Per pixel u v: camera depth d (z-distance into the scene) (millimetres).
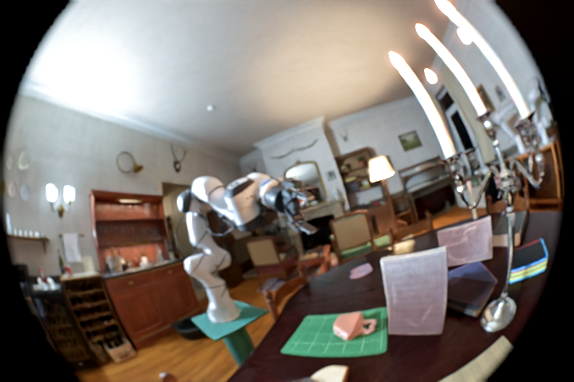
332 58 2359
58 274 531
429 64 2404
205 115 3034
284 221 4394
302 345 378
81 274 807
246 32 1606
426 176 3803
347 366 242
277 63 2296
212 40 1567
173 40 1321
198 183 718
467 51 1173
